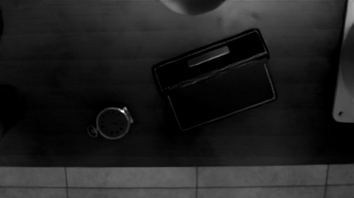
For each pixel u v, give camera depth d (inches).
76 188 42.71
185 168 41.42
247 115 17.30
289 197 41.65
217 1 15.92
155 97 17.33
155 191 42.28
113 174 42.04
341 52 16.17
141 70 17.06
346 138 17.32
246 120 17.36
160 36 16.64
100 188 42.55
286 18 16.15
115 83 17.27
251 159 17.81
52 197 43.16
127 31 16.67
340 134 17.29
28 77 17.41
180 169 41.48
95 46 16.90
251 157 17.79
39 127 17.98
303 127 17.30
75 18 16.64
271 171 41.00
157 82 16.25
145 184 42.14
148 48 16.80
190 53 16.22
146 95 17.33
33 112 17.81
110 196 42.73
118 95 17.39
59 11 16.60
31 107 17.76
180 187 42.01
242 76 16.39
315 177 40.91
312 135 17.37
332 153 17.53
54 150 18.23
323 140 17.40
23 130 18.06
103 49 16.92
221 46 15.98
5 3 16.63
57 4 16.53
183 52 16.76
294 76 16.75
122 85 17.27
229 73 16.39
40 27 16.82
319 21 16.10
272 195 41.69
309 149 17.54
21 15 16.73
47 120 17.87
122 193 42.56
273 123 17.33
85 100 17.53
